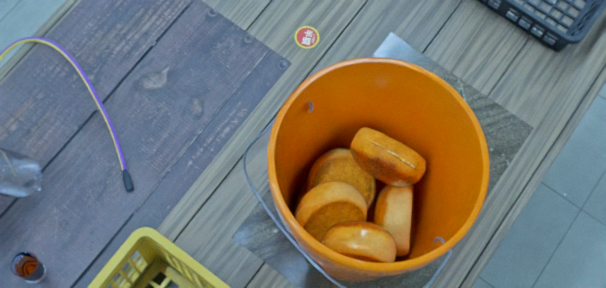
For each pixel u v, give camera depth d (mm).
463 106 970
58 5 2149
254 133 1243
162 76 1266
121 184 1205
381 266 901
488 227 1210
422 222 1167
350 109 1085
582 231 2008
